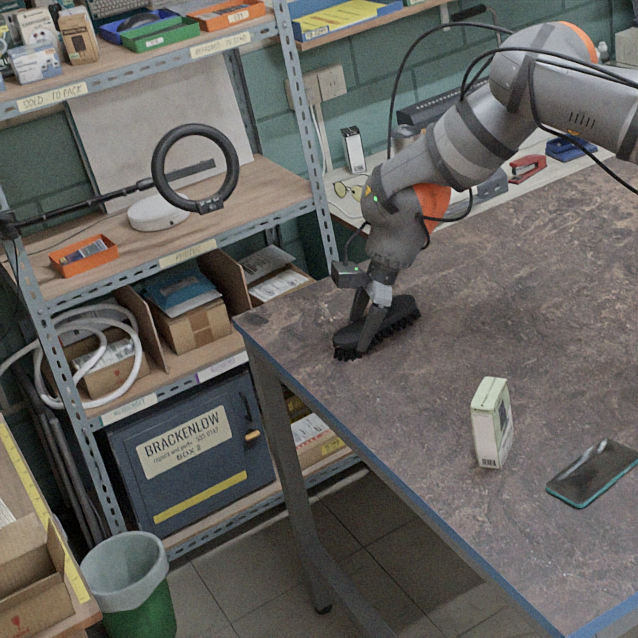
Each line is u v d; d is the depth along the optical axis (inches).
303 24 109.03
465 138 67.40
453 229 94.08
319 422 118.57
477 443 63.00
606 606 52.86
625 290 79.43
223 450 108.60
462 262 88.11
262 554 110.19
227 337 106.57
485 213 95.87
